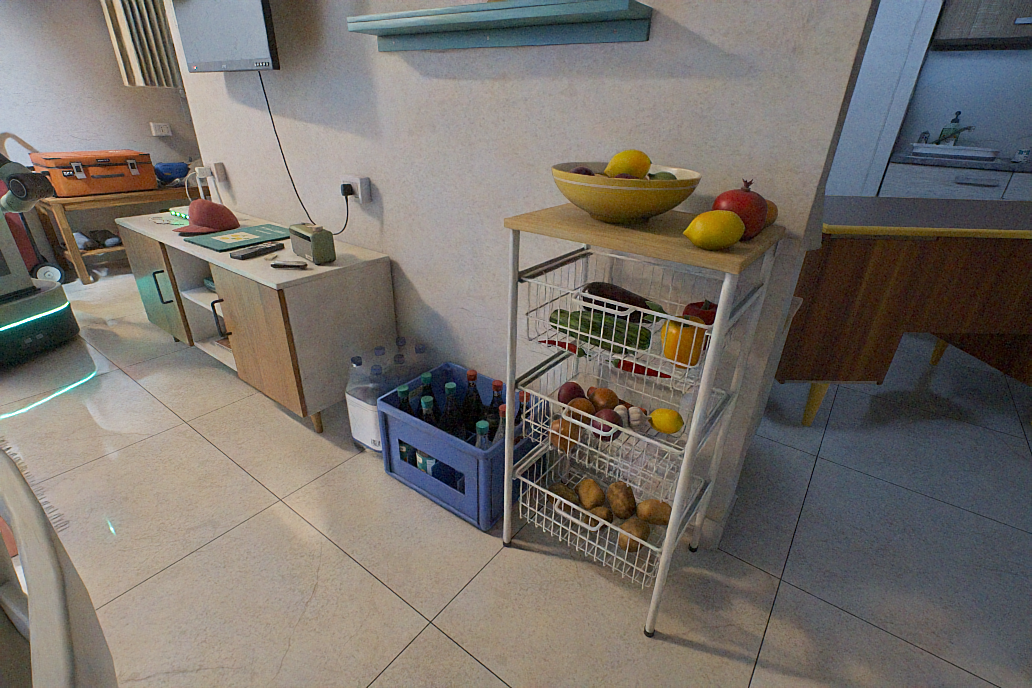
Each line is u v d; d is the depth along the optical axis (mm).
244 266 1475
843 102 819
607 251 1165
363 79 1445
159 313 2040
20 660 398
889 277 1508
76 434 1614
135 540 1242
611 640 1050
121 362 2051
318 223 1839
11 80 2692
